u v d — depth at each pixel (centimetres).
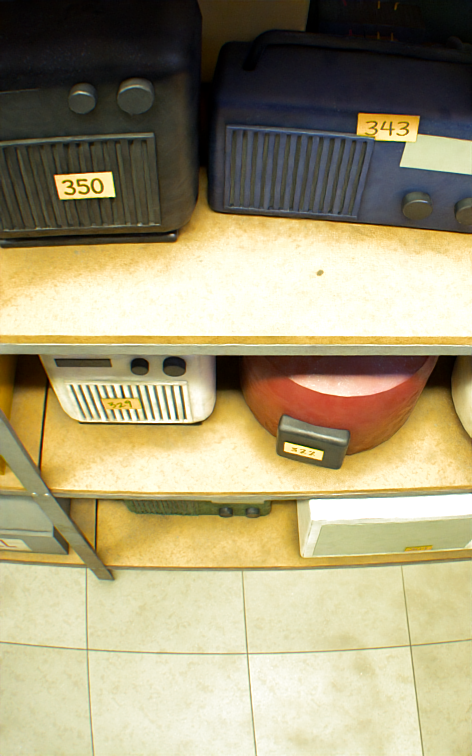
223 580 142.2
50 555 125.7
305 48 61.7
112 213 59.8
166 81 49.5
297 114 58.7
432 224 71.5
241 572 143.8
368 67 61.7
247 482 97.7
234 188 65.3
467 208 67.9
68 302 61.5
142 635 132.7
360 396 86.1
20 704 118.6
